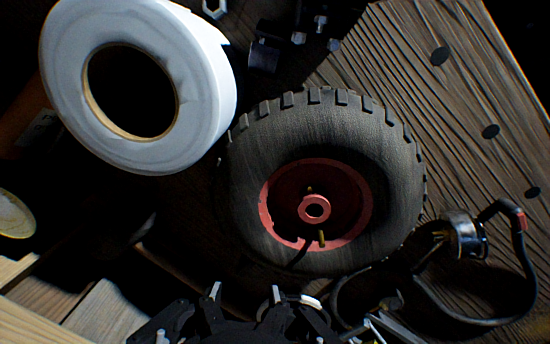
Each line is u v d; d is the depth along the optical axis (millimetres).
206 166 341
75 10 172
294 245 301
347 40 257
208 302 188
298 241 301
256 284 444
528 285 380
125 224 325
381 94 279
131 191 371
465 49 252
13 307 288
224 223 291
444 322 449
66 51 184
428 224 354
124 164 226
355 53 262
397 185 242
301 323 186
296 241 301
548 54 845
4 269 303
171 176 353
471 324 426
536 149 292
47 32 180
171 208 380
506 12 797
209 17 258
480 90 268
